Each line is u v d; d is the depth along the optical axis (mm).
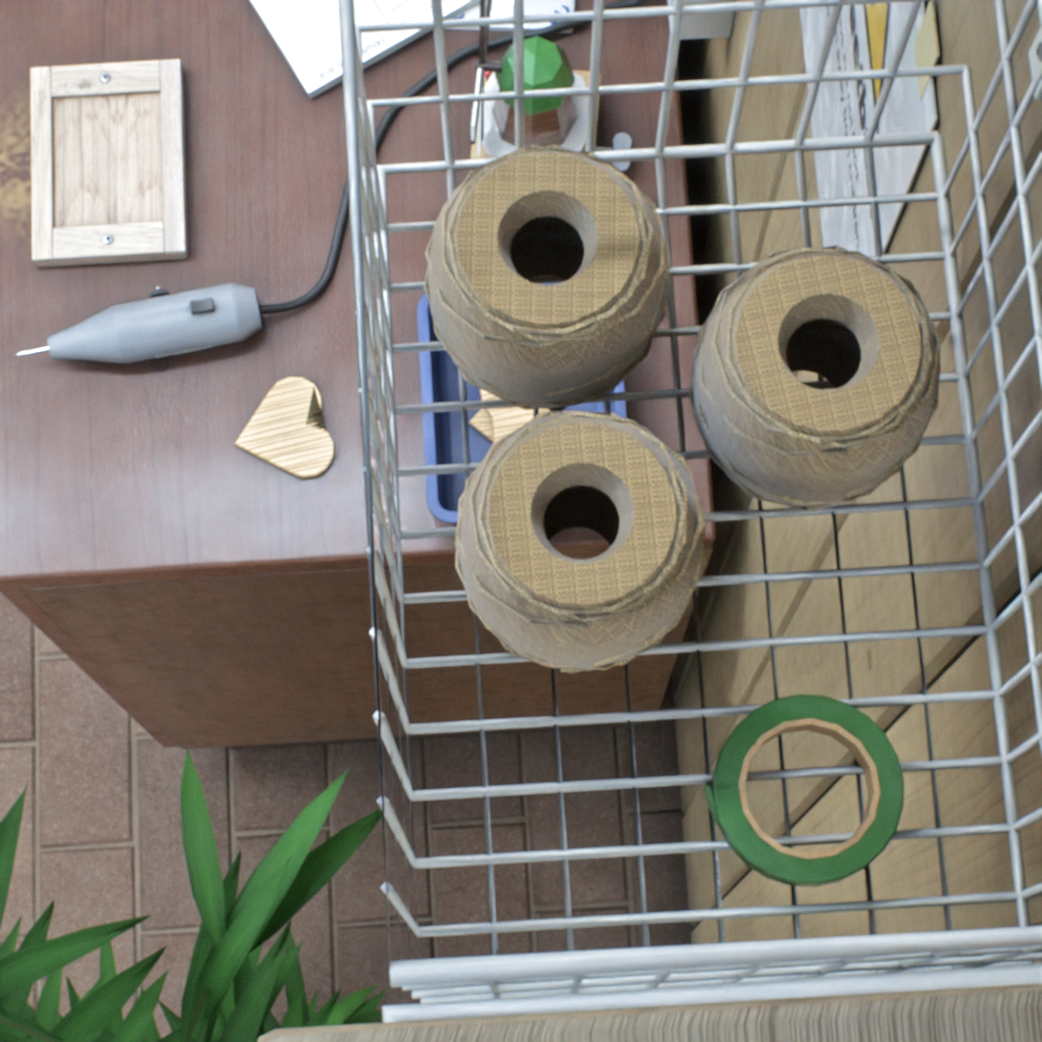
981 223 747
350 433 1629
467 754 2478
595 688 2178
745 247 1549
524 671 2070
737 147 813
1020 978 579
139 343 1609
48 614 1723
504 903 2440
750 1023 197
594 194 726
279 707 2179
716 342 723
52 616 1731
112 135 1673
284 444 1621
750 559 1640
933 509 939
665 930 2432
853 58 1059
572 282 719
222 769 2478
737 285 731
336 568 1632
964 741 905
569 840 2455
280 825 2462
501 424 1606
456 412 1628
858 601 1151
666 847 755
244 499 1618
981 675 865
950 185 797
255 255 1662
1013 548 797
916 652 997
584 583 696
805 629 1359
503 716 2307
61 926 2439
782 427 709
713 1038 197
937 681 954
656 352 1641
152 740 2487
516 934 2432
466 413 793
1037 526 760
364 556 1608
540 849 2453
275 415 1626
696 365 743
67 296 1656
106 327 1607
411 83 1693
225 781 2475
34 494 1620
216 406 1635
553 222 799
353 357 1643
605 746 2479
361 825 1095
